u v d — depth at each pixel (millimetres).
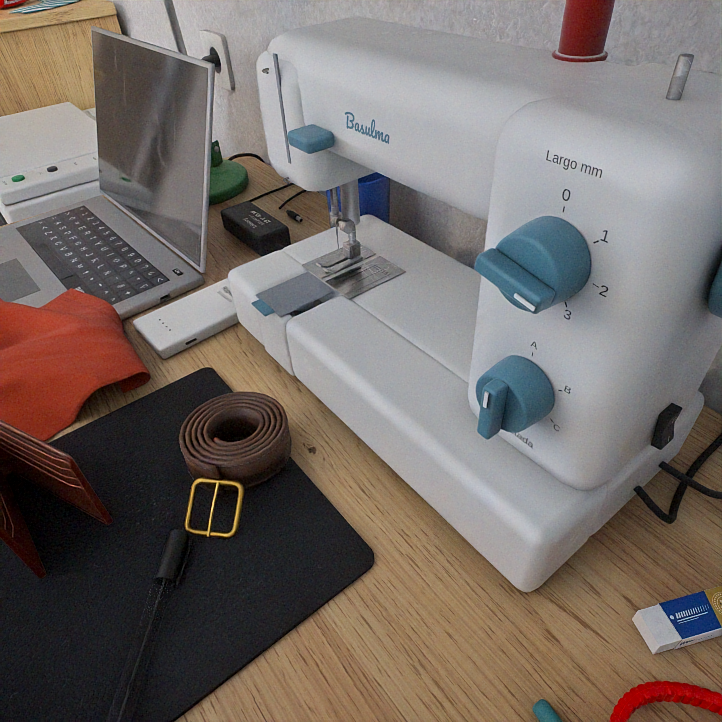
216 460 384
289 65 353
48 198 825
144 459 434
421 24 539
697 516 377
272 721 297
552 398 276
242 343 545
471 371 332
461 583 350
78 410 464
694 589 340
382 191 595
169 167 620
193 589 351
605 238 214
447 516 362
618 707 279
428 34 334
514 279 220
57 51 1112
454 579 352
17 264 661
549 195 226
